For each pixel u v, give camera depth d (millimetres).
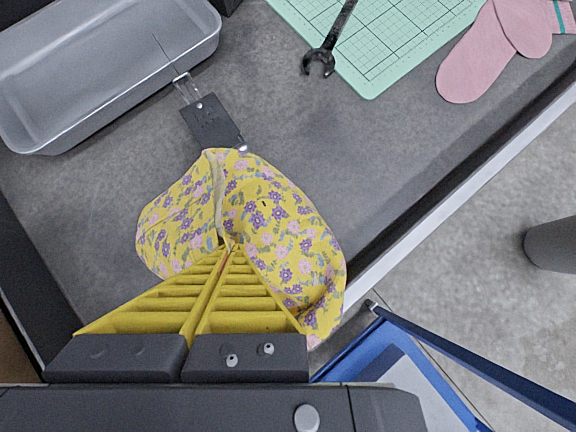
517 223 1119
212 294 98
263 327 90
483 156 239
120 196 260
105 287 242
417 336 625
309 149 272
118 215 256
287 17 304
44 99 270
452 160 270
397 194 262
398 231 227
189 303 95
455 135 276
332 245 199
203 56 275
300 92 286
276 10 307
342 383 71
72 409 56
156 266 187
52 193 261
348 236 253
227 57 295
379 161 269
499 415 965
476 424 768
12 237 234
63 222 255
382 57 293
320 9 307
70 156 269
